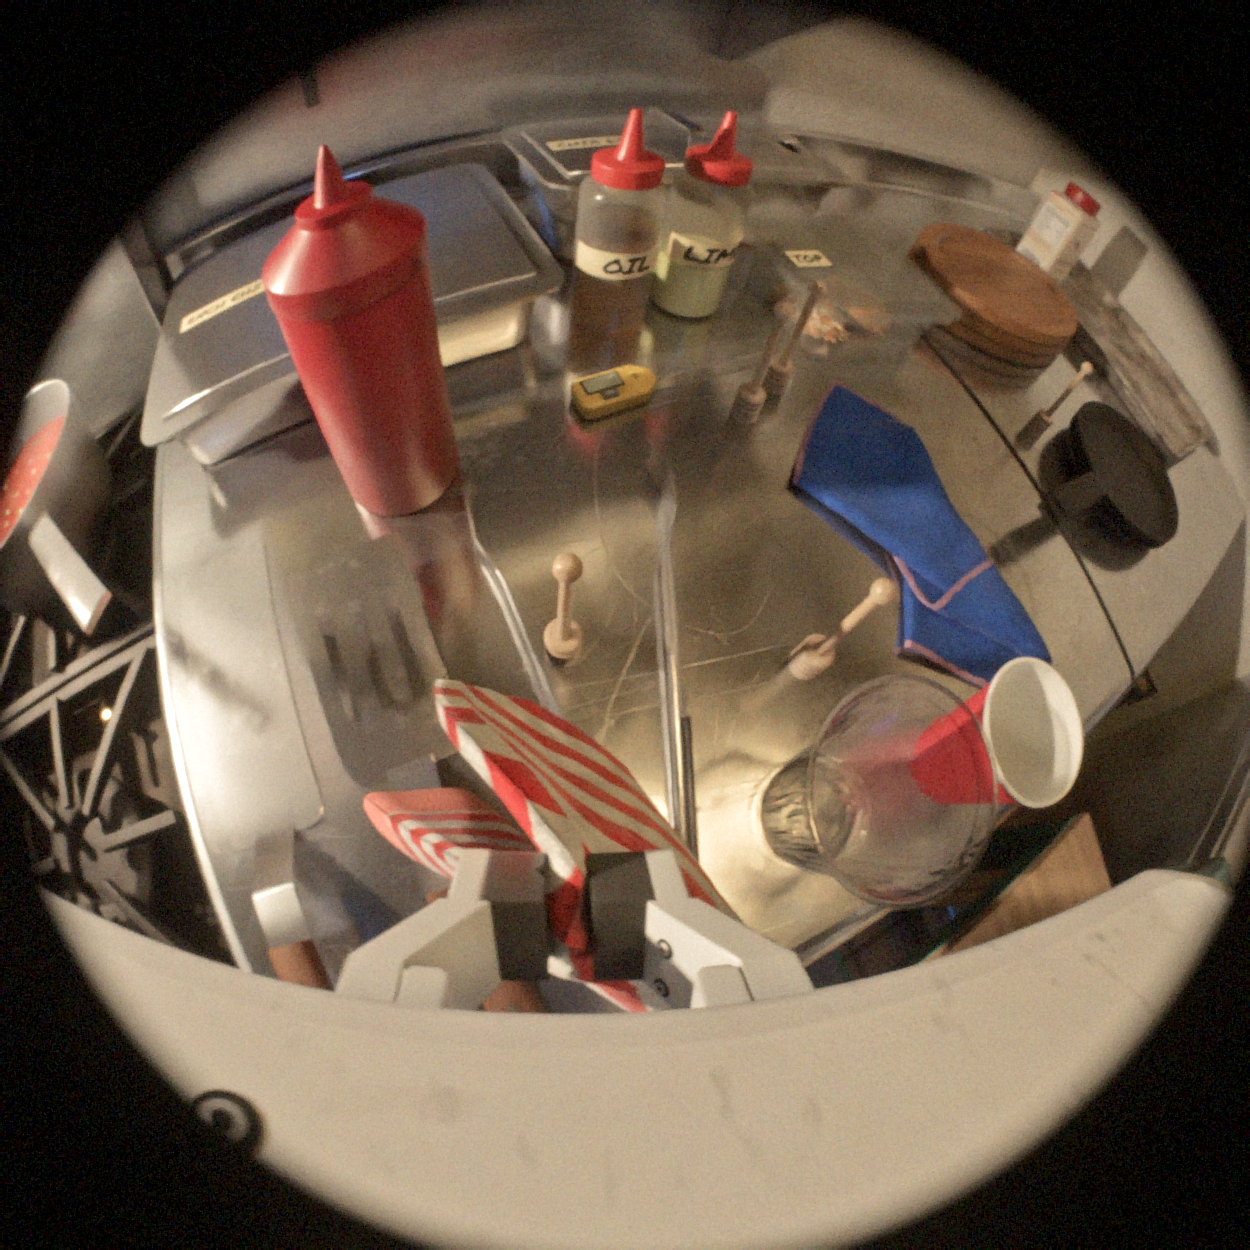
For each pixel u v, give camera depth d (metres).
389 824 0.231
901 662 0.363
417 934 0.069
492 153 0.451
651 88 0.451
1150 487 0.474
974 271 0.495
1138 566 0.444
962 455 0.443
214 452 0.338
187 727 0.286
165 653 0.310
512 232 0.378
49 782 0.315
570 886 0.088
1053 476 0.460
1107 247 0.648
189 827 0.293
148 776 0.346
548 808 0.097
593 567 0.358
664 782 0.319
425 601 0.337
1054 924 0.055
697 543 0.373
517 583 0.349
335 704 0.299
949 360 0.493
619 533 0.369
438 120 0.403
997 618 0.361
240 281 0.335
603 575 0.357
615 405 0.394
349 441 0.280
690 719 0.309
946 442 0.445
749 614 0.361
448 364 0.397
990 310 0.460
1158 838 0.523
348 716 0.307
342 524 0.348
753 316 0.466
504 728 0.132
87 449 0.299
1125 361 0.604
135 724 0.358
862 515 0.383
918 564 0.374
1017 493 0.440
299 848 0.276
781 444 0.413
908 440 0.407
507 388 0.401
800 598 0.369
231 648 0.308
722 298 0.470
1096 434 0.476
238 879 0.261
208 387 0.294
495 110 0.419
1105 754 0.994
